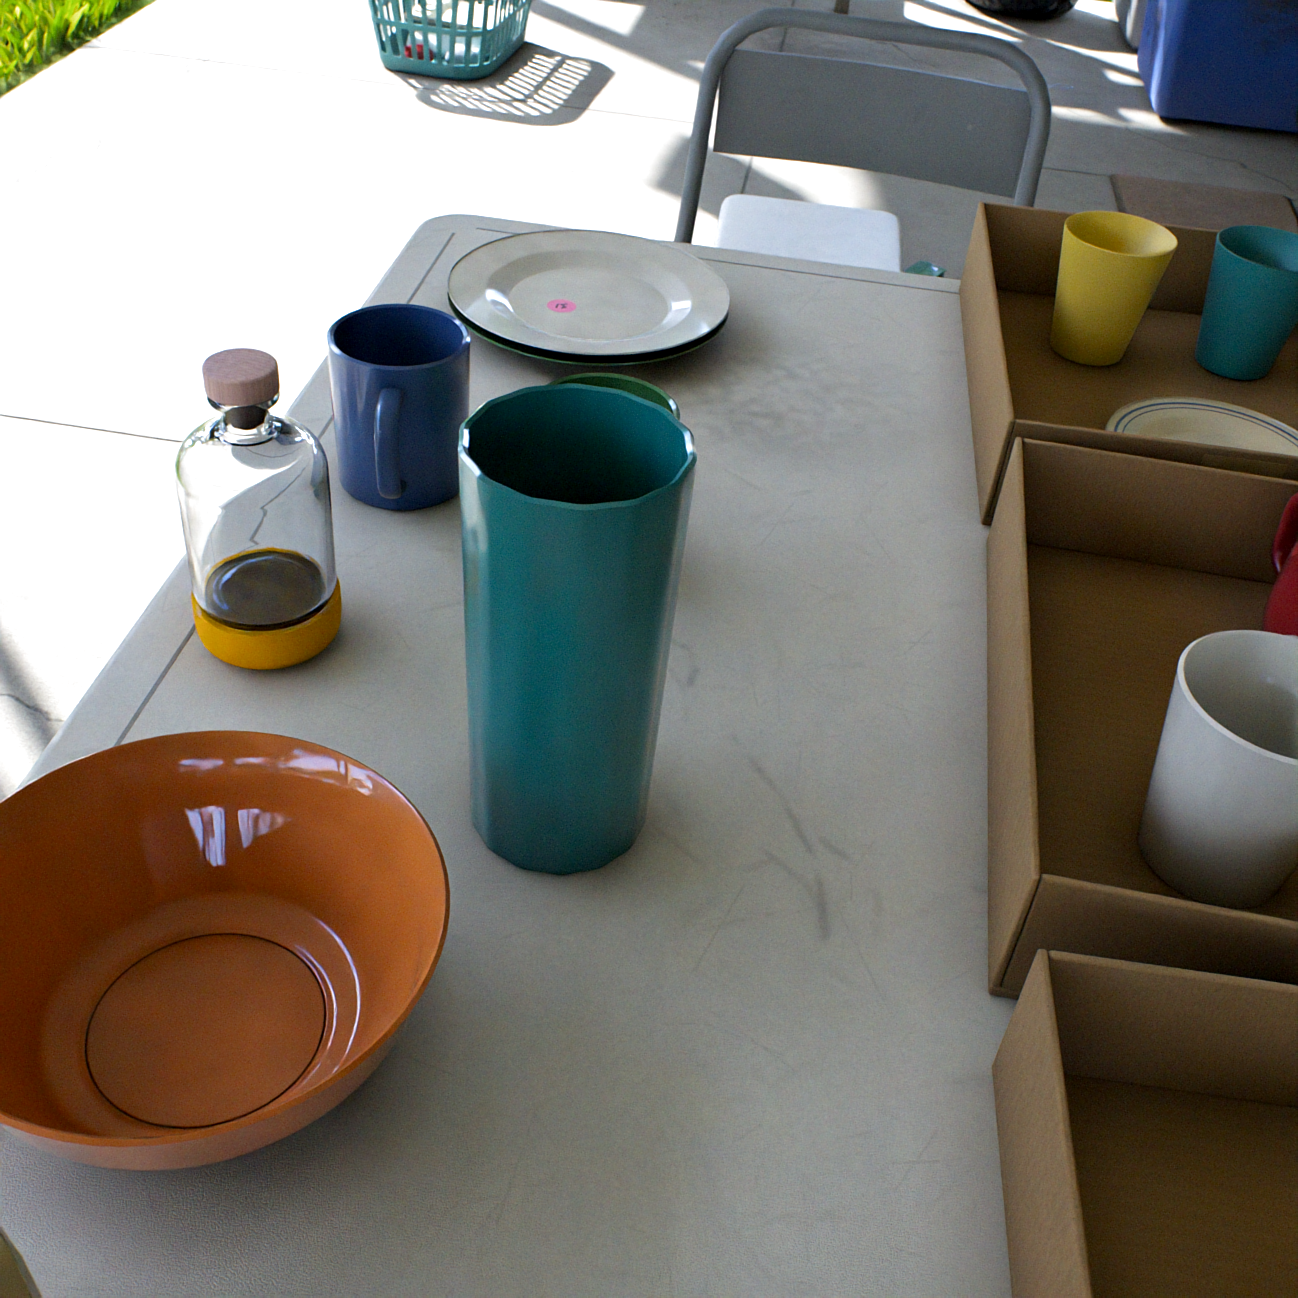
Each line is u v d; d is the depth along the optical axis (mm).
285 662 718
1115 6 4639
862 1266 501
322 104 3507
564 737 574
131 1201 500
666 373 1004
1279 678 640
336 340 820
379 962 559
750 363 1025
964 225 3204
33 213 2887
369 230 2944
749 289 1122
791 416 969
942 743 720
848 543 854
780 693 741
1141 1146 540
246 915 590
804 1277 496
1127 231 1043
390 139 3356
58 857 561
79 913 566
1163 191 3425
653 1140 534
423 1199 509
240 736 579
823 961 606
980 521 884
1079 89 4061
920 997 595
